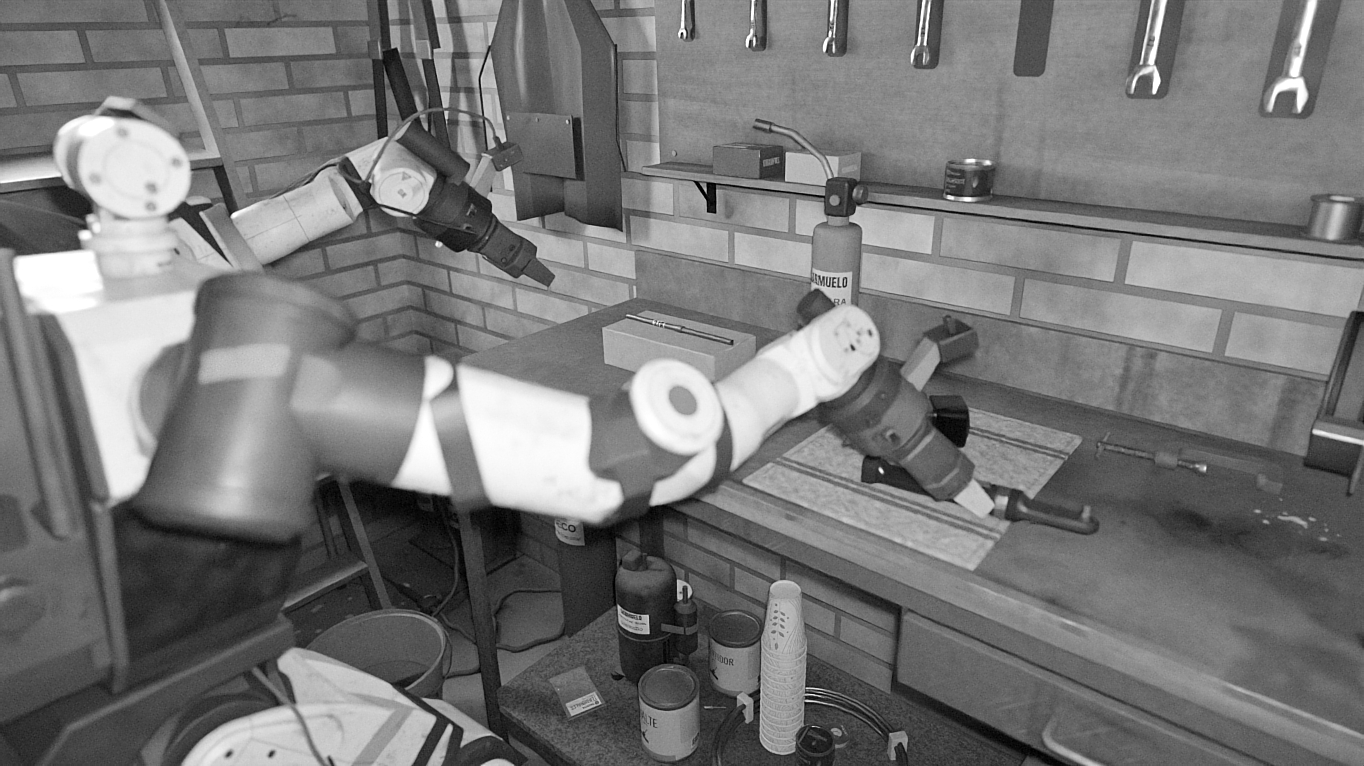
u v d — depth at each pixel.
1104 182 1.114
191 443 0.468
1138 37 1.037
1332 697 0.682
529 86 1.683
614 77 1.563
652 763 1.502
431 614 2.142
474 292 2.170
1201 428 1.123
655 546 1.965
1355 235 0.914
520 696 1.661
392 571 2.359
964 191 1.161
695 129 1.523
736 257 1.577
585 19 1.544
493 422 0.554
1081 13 1.069
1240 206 1.024
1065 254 1.192
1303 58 0.927
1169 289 1.120
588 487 0.591
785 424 1.172
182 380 0.487
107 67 1.721
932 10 1.187
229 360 0.483
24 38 1.610
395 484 0.555
